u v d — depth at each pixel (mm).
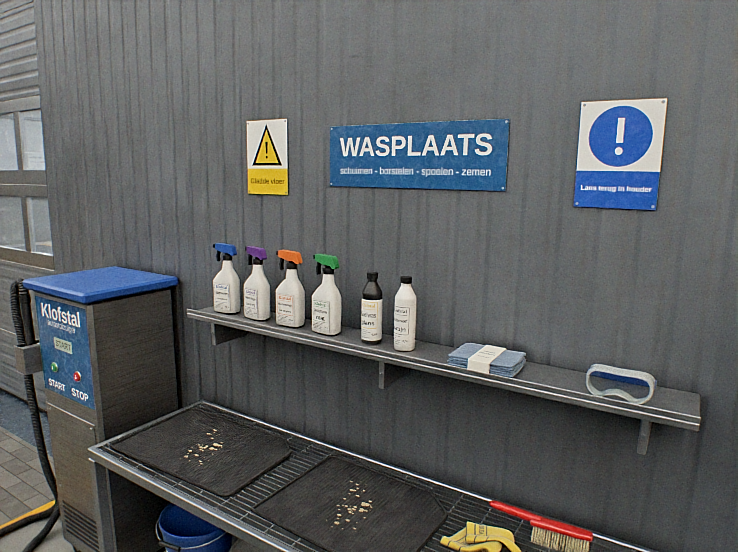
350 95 1714
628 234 1336
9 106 3488
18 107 3424
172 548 1859
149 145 2299
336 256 1842
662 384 1344
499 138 1472
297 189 1890
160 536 2386
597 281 1393
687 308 1288
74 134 2605
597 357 1422
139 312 2174
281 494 1621
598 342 1415
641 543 1429
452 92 1529
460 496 1652
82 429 2148
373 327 1650
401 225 1686
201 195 2165
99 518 1911
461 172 1547
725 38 1162
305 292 1942
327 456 1870
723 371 1265
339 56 1714
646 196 1296
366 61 1664
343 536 1433
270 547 1411
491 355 1464
